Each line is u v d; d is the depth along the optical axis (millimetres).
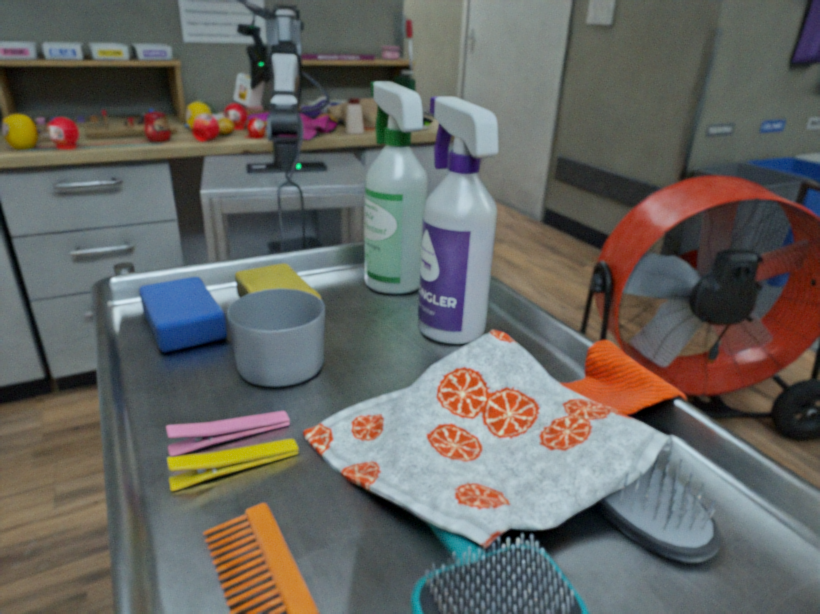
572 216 3428
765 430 1850
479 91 4022
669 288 1776
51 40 1893
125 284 633
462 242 537
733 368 1795
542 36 3379
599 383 524
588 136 3201
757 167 2782
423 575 345
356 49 2368
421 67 4651
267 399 494
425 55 4563
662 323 1859
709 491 418
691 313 1824
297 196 1346
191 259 2387
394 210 639
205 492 397
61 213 1614
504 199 3993
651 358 1765
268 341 483
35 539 1363
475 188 533
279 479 411
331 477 415
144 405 480
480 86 4001
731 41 2523
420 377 485
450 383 471
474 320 582
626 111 2942
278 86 1476
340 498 397
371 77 2447
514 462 409
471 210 528
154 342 570
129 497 367
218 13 2079
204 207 1295
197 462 399
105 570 1296
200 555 351
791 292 1873
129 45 1999
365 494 401
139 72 2046
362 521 380
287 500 393
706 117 2653
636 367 496
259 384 508
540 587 311
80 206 1629
